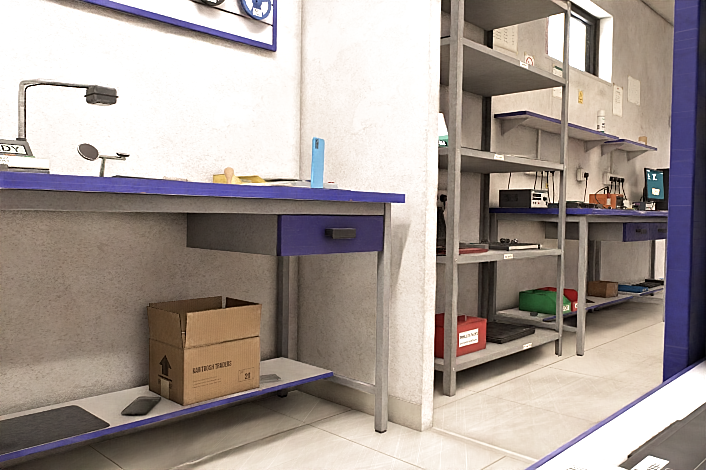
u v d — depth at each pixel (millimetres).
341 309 2182
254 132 2177
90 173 1752
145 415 1582
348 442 1831
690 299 295
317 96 2260
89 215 1754
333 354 2214
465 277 3225
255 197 1468
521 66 2628
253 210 1513
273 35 2195
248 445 1794
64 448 1720
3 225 1589
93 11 1742
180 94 1955
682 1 295
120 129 1813
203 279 2042
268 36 2181
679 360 298
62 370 1713
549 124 3582
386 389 1914
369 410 2084
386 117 2019
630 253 5067
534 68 2716
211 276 2065
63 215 1701
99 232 1777
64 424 1504
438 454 1749
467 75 2800
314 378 1990
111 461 1663
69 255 1716
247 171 2160
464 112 3166
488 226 3309
